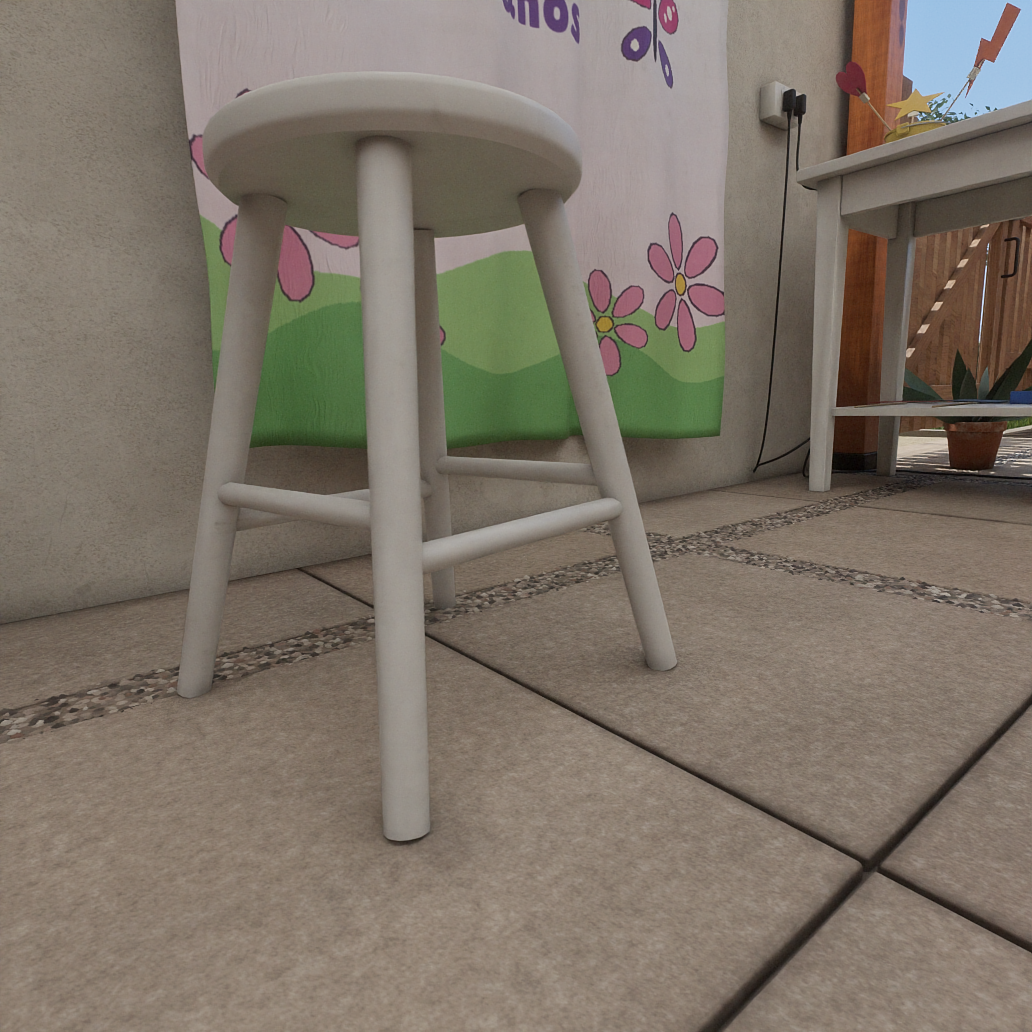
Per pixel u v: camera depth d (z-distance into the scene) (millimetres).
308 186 493
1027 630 670
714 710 526
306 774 455
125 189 826
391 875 355
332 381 899
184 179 865
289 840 387
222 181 476
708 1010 272
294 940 315
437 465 723
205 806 422
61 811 422
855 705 526
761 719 509
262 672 630
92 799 434
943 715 506
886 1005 272
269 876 358
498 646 676
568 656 644
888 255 1728
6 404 778
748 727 498
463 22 990
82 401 824
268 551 993
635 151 1233
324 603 841
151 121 834
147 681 619
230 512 558
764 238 1696
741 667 605
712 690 561
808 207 1808
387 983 290
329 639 716
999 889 331
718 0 1345
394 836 379
